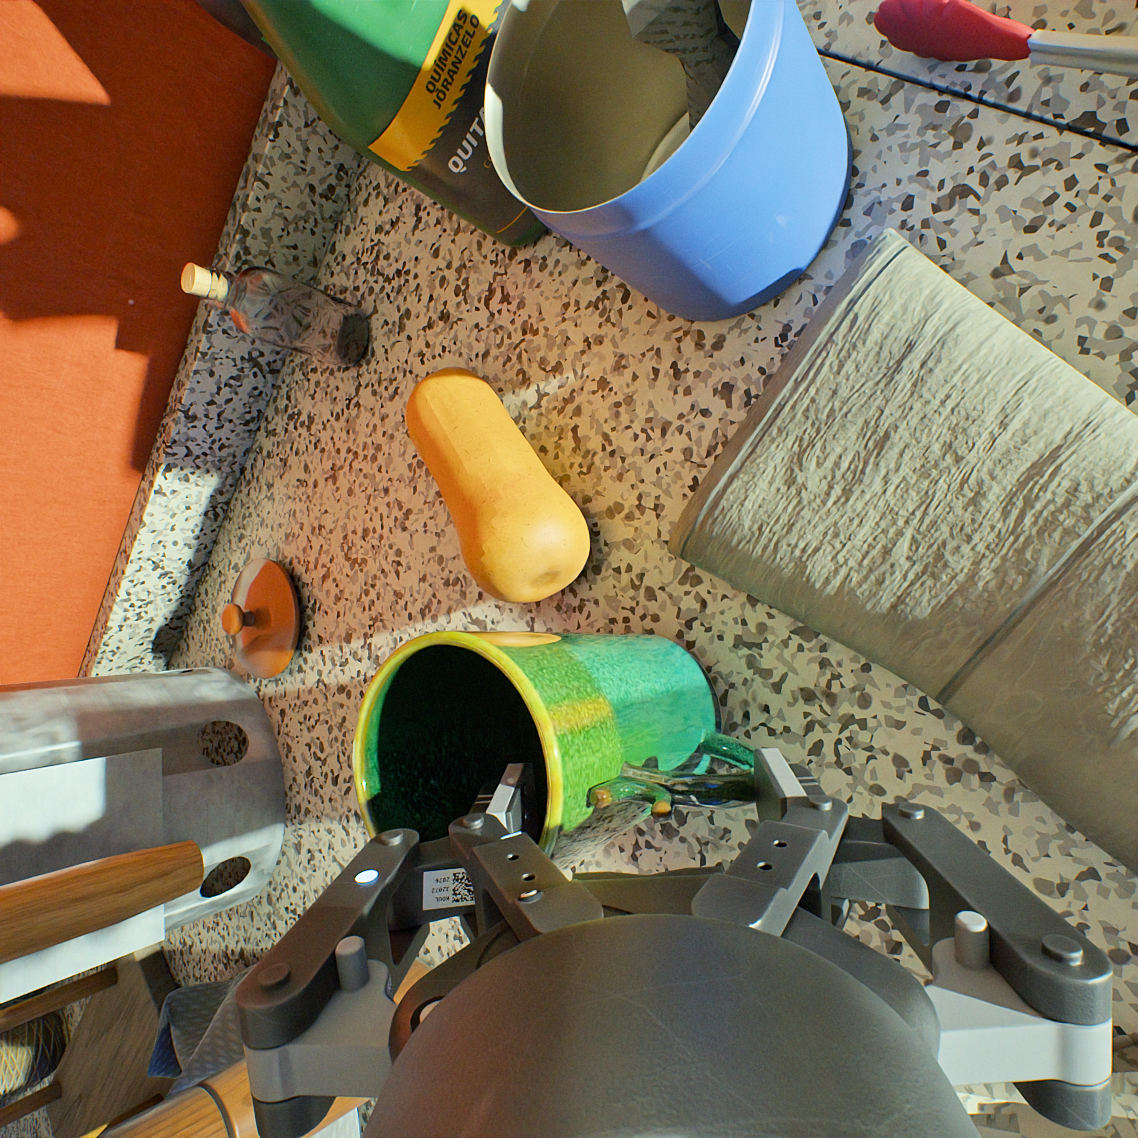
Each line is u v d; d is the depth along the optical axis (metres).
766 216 0.230
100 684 0.444
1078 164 0.219
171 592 0.535
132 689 0.449
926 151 0.244
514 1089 0.059
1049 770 0.201
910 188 0.247
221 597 0.528
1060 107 0.222
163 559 0.513
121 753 0.408
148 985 0.557
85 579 0.504
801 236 0.250
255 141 0.399
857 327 0.237
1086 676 0.192
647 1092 0.055
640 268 0.244
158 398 0.458
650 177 0.196
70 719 0.404
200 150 0.389
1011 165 0.229
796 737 0.271
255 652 0.471
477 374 0.372
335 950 0.120
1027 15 0.227
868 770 0.255
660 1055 0.059
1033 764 0.205
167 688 0.464
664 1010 0.064
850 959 0.107
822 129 0.227
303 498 0.466
